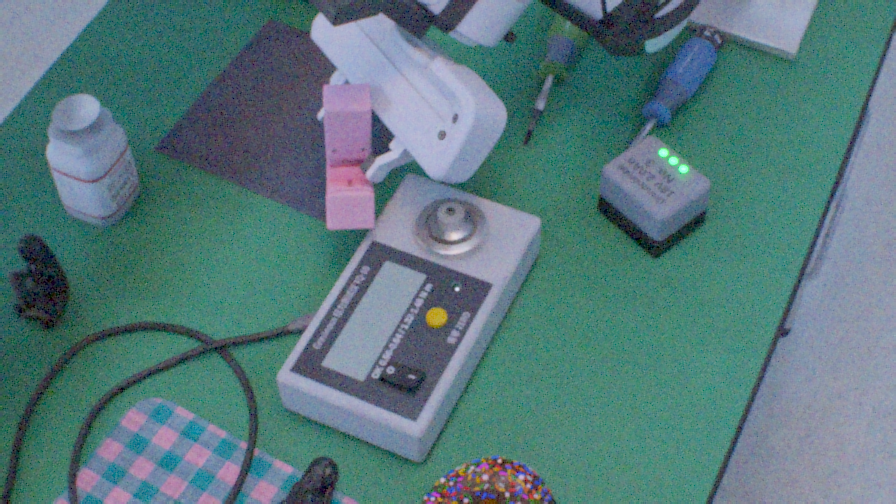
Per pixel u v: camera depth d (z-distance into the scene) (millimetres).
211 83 1343
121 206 1236
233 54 1369
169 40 1384
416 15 1097
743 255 1212
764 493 1912
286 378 1085
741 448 1956
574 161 1279
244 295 1194
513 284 1159
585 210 1244
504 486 1034
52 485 1086
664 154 1203
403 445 1075
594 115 1312
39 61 2442
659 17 1129
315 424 1118
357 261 1151
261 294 1195
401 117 1142
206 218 1245
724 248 1217
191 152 1292
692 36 1375
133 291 1199
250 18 1400
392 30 1145
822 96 1325
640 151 1207
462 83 1105
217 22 1398
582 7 1154
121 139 1200
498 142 1294
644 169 1195
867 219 2198
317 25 1200
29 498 1079
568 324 1172
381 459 1098
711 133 1298
